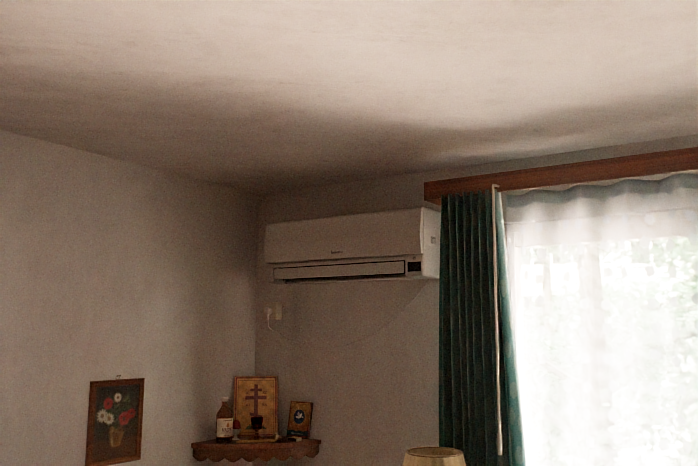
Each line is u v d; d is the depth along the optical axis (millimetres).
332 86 1978
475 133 2434
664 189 2333
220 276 3254
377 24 1582
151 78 1926
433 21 1566
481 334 2528
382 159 2801
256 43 1689
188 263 3095
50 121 2326
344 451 3068
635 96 2055
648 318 2294
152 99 2099
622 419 2332
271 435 3214
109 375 2715
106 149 2674
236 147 2632
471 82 1943
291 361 3285
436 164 2880
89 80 1946
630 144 2553
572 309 2450
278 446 3029
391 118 2268
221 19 1562
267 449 3027
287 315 3330
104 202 2753
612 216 2602
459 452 2396
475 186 2576
